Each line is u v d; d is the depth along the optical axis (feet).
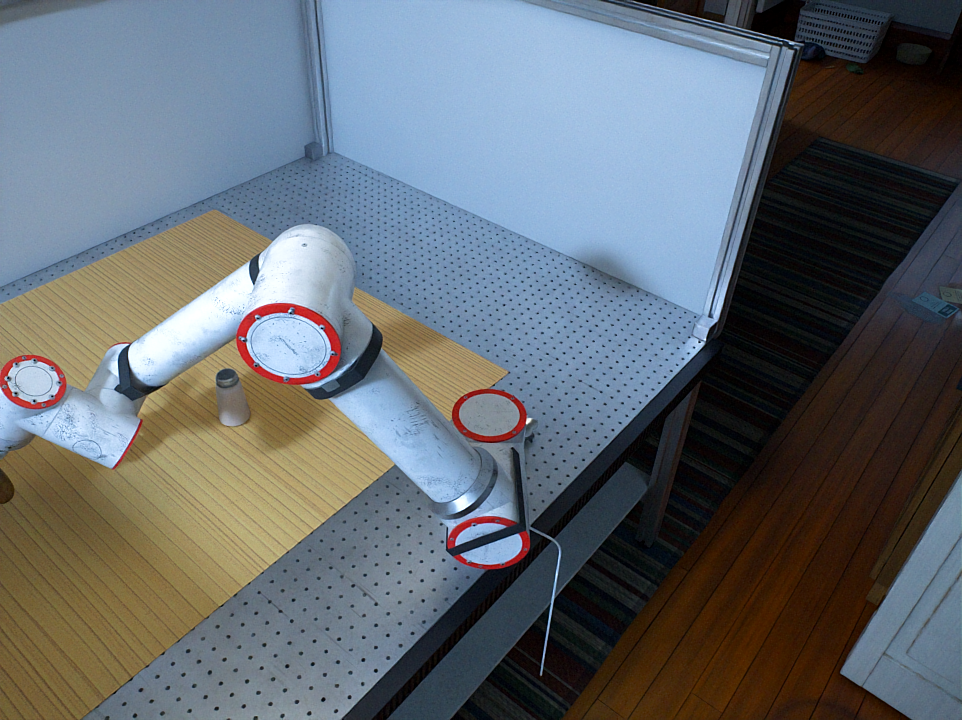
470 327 5.768
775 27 19.479
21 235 5.900
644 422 5.090
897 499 8.005
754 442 8.528
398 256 6.452
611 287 6.219
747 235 5.374
